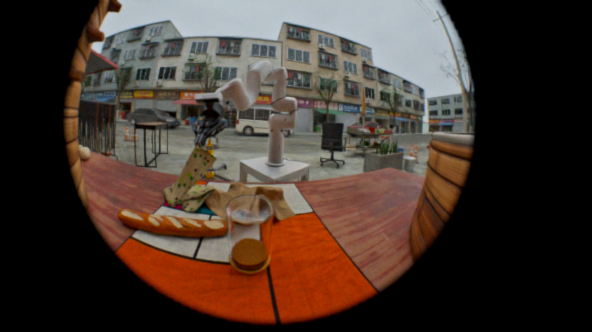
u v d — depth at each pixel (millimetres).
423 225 86
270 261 140
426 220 85
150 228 135
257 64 635
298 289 87
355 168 2405
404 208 210
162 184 320
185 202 260
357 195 336
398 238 128
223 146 4266
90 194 119
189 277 85
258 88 600
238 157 3103
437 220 60
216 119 402
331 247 160
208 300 58
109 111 1288
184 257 116
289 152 4020
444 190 71
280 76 744
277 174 608
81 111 735
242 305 61
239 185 365
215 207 266
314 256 146
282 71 735
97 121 1047
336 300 58
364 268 98
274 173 619
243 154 3440
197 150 320
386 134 3463
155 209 204
